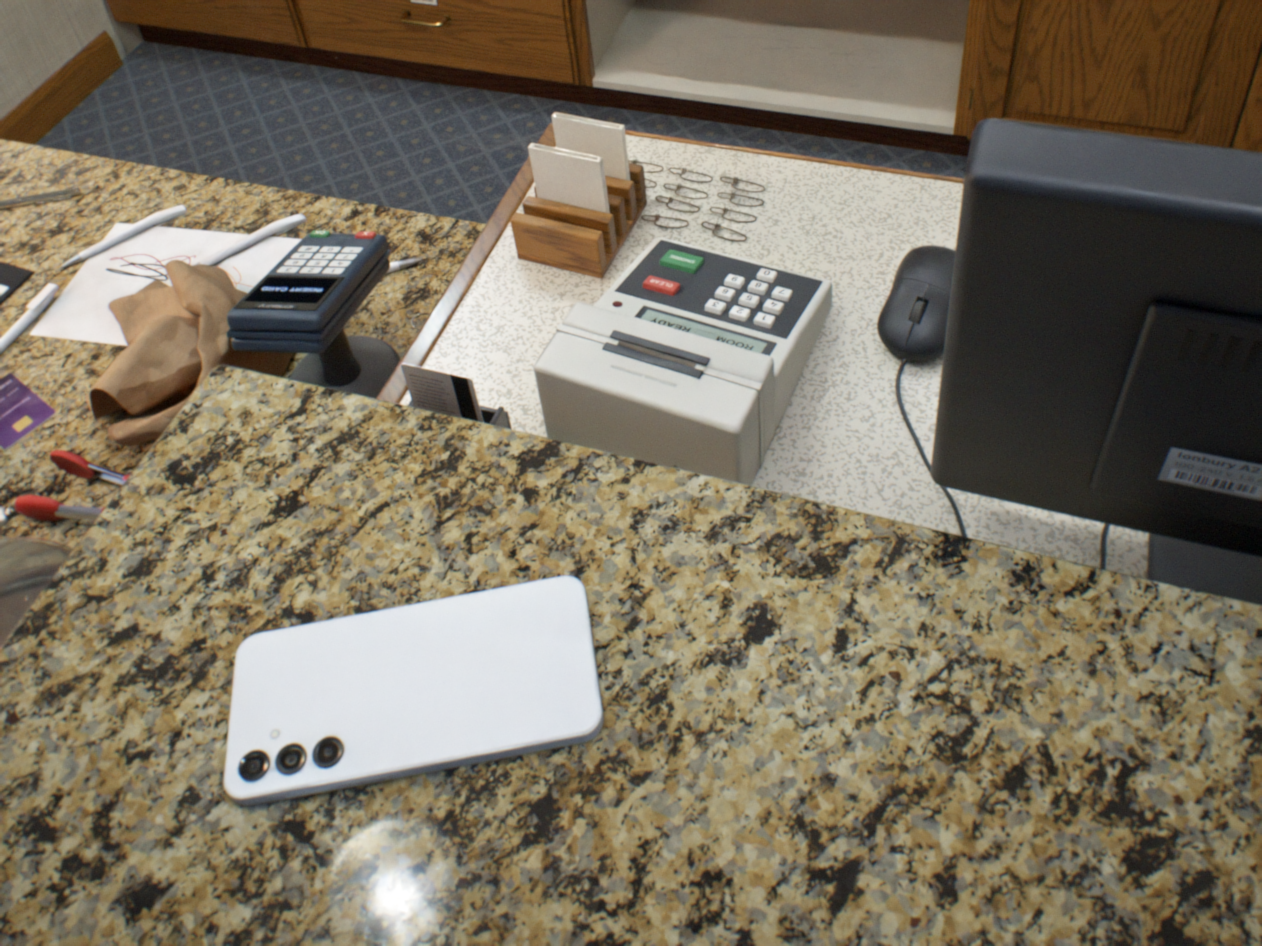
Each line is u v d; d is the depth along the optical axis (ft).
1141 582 1.830
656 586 1.892
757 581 1.884
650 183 3.526
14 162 4.726
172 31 9.890
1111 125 7.290
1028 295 1.835
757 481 2.706
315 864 1.620
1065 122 7.381
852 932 1.504
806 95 8.108
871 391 2.872
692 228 3.361
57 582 1.992
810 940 1.501
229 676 1.840
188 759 1.746
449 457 2.117
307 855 1.630
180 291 3.680
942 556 1.891
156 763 1.745
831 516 1.961
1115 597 1.815
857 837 1.589
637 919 1.537
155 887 1.613
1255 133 6.964
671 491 2.023
